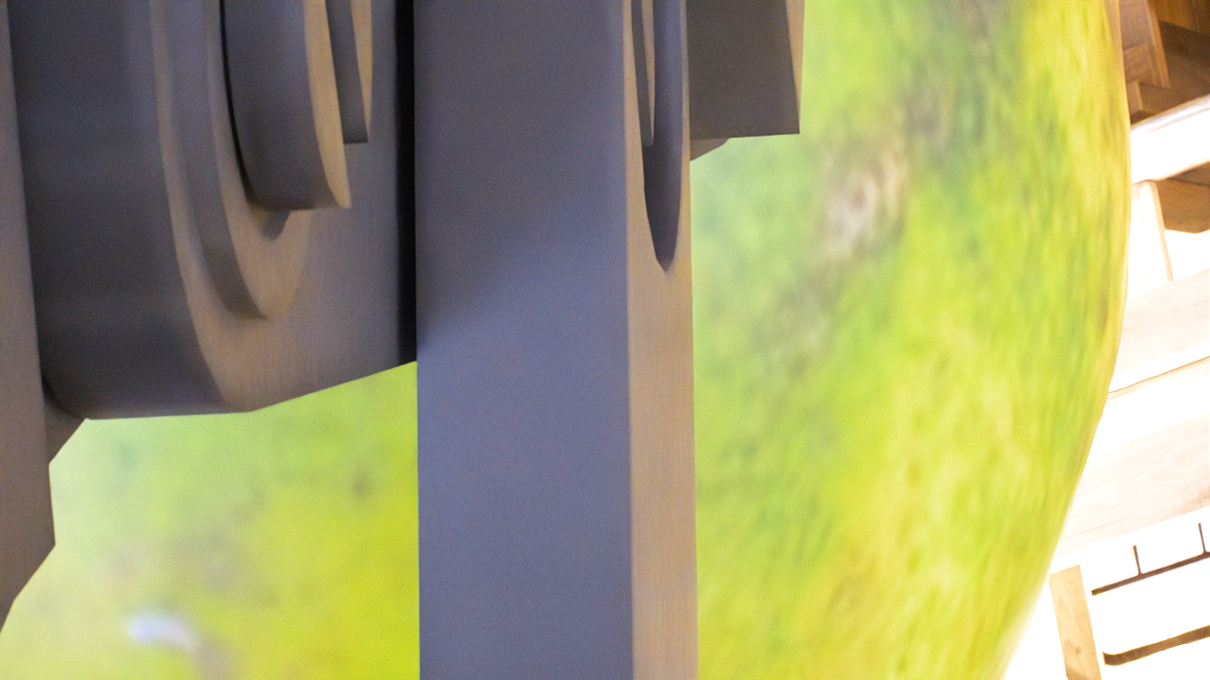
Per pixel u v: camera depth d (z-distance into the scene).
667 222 0.093
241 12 0.067
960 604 0.146
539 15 0.084
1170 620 11.884
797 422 0.134
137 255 0.065
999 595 0.149
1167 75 4.547
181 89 0.065
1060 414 0.150
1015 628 0.154
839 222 0.133
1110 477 3.570
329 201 0.069
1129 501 3.547
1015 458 0.147
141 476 0.127
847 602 0.140
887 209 0.136
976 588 0.146
